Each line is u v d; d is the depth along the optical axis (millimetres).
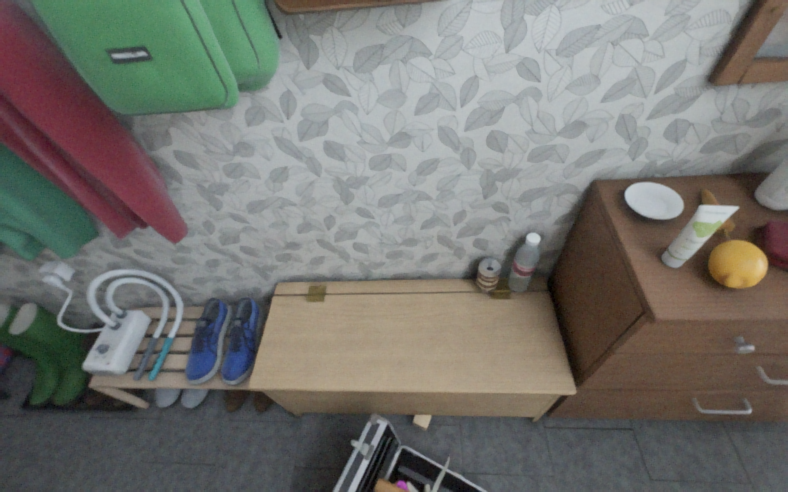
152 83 473
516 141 775
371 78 678
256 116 752
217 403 1466
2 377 1636
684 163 802
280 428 1382
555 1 568
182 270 1241
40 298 1452
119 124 717
